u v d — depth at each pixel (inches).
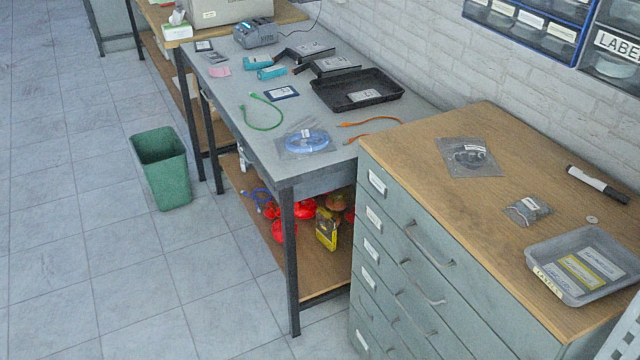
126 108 118.78
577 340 28.91
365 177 46.03
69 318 70.33
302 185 51.31
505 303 32.18
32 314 70.94
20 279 76.21
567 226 35.24
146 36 134.92
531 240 34.15
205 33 78.00
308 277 65.90
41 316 70.65
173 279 75.91
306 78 64.94
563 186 38.88
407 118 56.50
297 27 79.70
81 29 160.93
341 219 75.00
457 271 36.31
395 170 40.79
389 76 65.17
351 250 69.79
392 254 45.53
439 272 38.78
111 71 135.35
